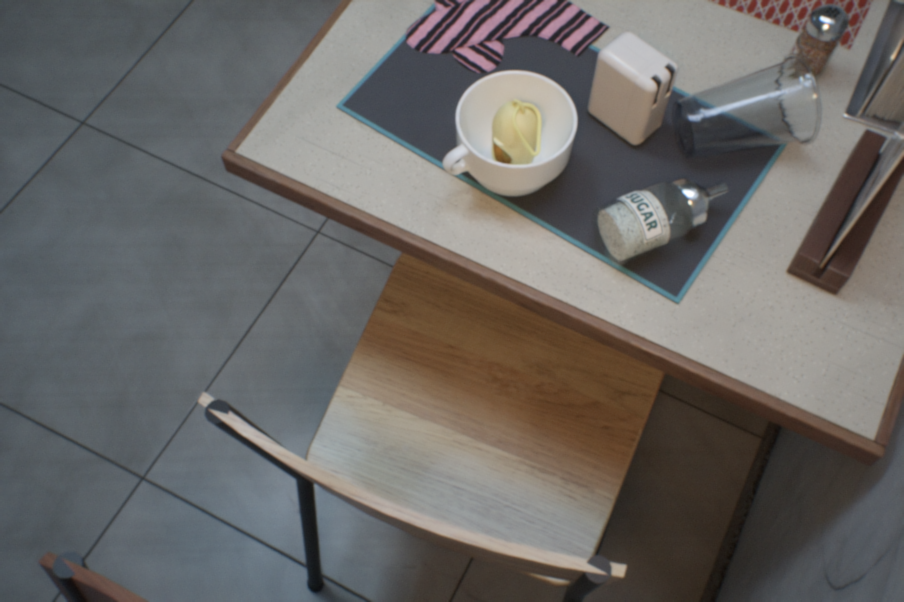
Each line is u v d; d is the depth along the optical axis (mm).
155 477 1613
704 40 1086
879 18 1100
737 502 1590
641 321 918
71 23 2083
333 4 2120
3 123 1956
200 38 2070
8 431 1651
